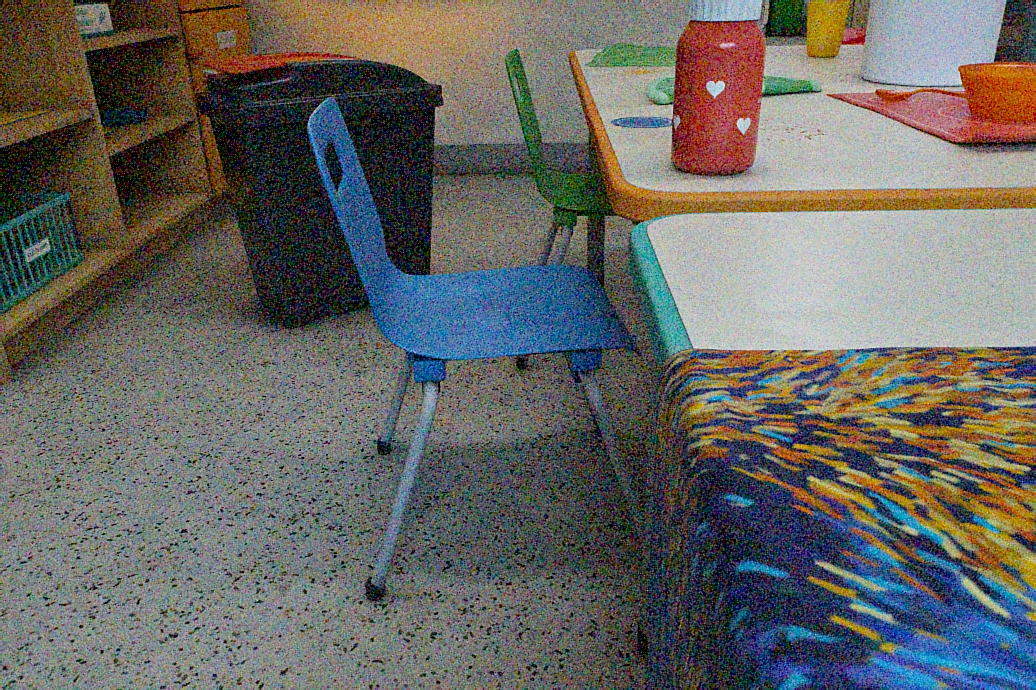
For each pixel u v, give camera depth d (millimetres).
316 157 762
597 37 2710
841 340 364
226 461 1213
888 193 600
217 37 2372
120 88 2236
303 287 1639
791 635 202
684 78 631
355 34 2721
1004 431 288
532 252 2078
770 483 262
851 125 841
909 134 791
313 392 1407
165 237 2148
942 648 199
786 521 244
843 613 209
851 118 878
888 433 289
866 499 254
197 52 2206
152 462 1215
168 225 2094
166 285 1910
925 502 252
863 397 313
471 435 1267
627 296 1788
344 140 978
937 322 380
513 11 2682
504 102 2803
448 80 2777
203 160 2315
